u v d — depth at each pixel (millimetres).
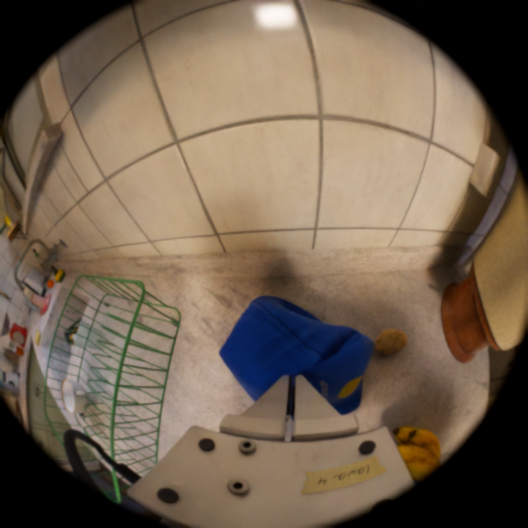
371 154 118
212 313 275
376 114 81
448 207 119
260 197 190
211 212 217
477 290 67
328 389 97
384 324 193
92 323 272
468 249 142
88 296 369
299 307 232
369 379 148
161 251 307
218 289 305
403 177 124
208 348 234
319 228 219
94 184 172
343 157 131
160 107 100
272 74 76
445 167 81
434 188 112
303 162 146
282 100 97
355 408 122
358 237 218
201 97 97
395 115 72
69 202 197
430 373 101
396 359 149
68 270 542
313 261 248
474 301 71
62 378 194
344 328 149
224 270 298
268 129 123
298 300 261
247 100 100
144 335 262
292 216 208
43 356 200
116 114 93
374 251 219
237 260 267
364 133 103
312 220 208
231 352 145
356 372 99
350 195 166
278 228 229
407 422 66
